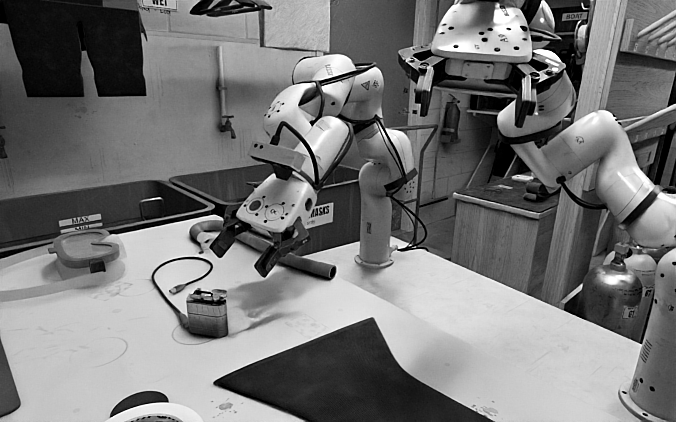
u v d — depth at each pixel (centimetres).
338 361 56.9
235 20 221.4
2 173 171.2
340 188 212.2
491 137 429.5
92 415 47.8
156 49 198.9
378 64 309.4
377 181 122.7
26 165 175.9
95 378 53.5
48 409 48.4
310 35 213.0
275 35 199.8
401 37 318.8
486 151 417.2
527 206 167.9
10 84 166.2
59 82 146.8
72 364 55.9
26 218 175.1
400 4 309.8
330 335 62.5
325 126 73.8
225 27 218.7
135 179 206.6
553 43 371.1
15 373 53.9
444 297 115.3
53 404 49.2
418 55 46.4
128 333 62.7
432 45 44.8
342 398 50.4
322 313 69.5
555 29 338.8
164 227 105.1
